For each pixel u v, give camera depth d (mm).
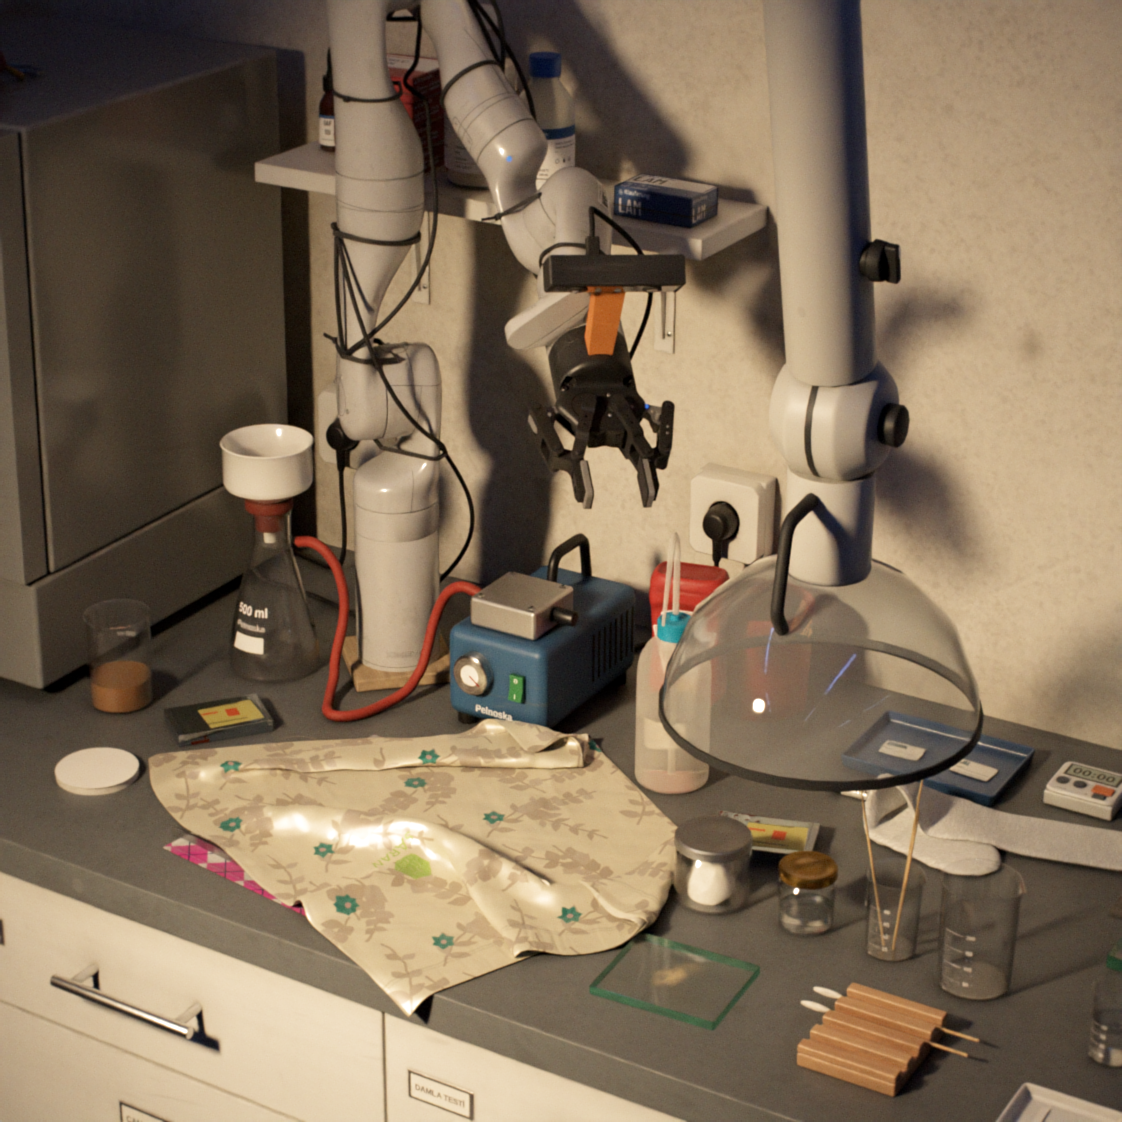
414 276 2895
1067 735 2644
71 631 2702
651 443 2803
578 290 2224
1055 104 2438
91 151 2582
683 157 2671
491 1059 2205
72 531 2672
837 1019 2122
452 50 2477
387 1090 2284
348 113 2525
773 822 2443
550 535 2913
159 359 2746
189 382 2800
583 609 2656
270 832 2430
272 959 2280
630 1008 2171
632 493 2836
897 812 2471
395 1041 2259
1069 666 2618
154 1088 2450
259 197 2847
